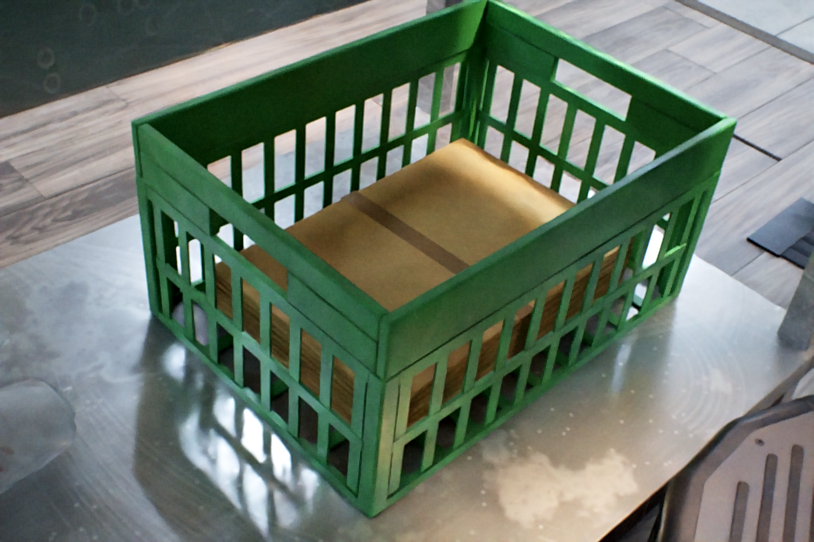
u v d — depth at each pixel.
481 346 1.004
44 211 1.547
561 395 1.067
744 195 1.750
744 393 1.093
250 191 1.292
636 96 1.124
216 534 0.899
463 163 1.246
